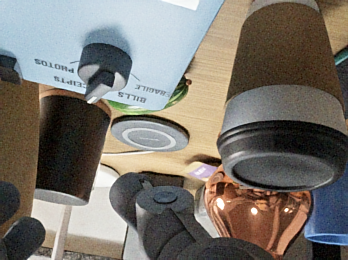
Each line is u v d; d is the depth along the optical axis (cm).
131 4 12.3
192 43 14.1
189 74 28.6
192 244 7.5
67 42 15.0
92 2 12.5
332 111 14.8
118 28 13.7
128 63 15.2
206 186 35.6
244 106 15.6
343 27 21.0
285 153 14.0
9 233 12.5
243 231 31.7
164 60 15.3
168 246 8.1
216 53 25.4
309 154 13.9
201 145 43.5
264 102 15.0
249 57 17.0
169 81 17.0
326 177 16.3
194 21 12.7
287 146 13.9
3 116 22.4
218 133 39.0
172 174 58.2
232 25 22.4
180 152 47.1
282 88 15.0
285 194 30.8
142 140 42.2
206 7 12.0
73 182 31.7
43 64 17.0
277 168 16.2
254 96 15.5
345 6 19.5
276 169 16.3
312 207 32.9
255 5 19.2
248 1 20.3
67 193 31.1
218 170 35.2
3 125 22.2
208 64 26.9
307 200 31.9
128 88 18.2
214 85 29.7
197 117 36.1
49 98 34.0
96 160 34.8
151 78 16.9
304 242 73.5
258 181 18.2
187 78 29.2
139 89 18.1
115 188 11.7
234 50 24.8
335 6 19.6
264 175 17.3
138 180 11.7
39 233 13.2
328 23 20.9
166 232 8.5
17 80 18.3
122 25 13.5
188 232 8.3
